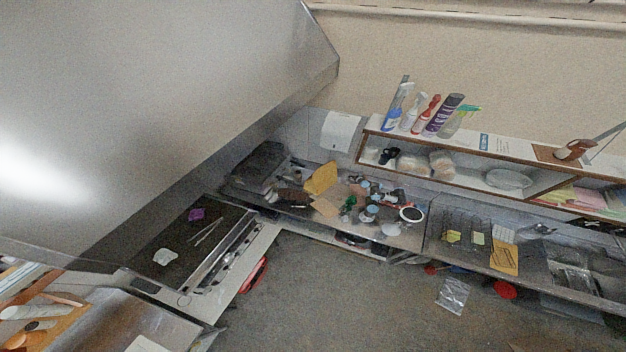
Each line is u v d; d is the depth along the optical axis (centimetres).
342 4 92.0
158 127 48.1
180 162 50.3
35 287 97.2
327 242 224.3
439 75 103.2
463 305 205.7
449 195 174.1
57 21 38.9
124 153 43.2
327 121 141.2
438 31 89.0
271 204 184.1
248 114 65.5
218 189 196.2
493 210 171.2
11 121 33.8
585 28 73.5
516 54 86.9
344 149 152.8
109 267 43.4
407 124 115.6
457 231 168.1
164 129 48.9
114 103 43.1
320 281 219.8
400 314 200.2
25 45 35.9
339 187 197.9
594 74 84.2
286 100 79.0
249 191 193.9
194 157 52.7
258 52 71.5
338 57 108.1
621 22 70.8
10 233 32.4
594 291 164.8
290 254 239.3
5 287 89.1
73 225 37.1
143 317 126.4
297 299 208.2
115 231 41.2
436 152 130.3
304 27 91.4
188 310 139.0
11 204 32.8
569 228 159.5
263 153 178.2
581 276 173.7
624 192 113.9
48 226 35.1
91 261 39.5
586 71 84.2
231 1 66.5
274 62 76.2
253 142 71.5
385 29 94.5
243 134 64.4
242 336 187.7
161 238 144.4
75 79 39.6
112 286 138.6
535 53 84.7
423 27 89.5
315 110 148.0
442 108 100.1
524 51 85.3
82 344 117.5
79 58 40.3
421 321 196.5
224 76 61.4
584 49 79.2
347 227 169.2
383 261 217.7
